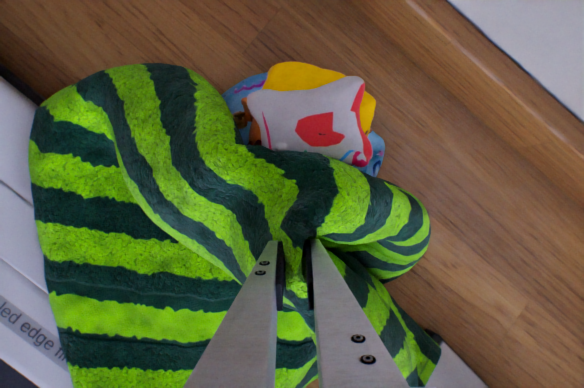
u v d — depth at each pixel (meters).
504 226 0.407
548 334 0.409
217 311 0.287
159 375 0.289
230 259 0.246
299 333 0.304
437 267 0.398
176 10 0.376
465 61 0.351
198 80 0.254
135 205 0.289
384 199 0.216
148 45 0.372
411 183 0.397
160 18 0.374
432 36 0.353
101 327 0.284
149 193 0.252
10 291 0.294
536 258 0.410
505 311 0.404
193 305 0.283
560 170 0.386
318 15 0.391
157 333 0.288
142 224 0.288
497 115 0.381
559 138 0.353
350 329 0.140
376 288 0.307
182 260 0.283
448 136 0.403
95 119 0.279
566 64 0.321
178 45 0.375
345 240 0.223
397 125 0.397
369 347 0.132
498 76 0.346
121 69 0.269
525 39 0.327
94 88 0.269
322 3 0.392
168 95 0.247
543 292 0.409
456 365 0.363
